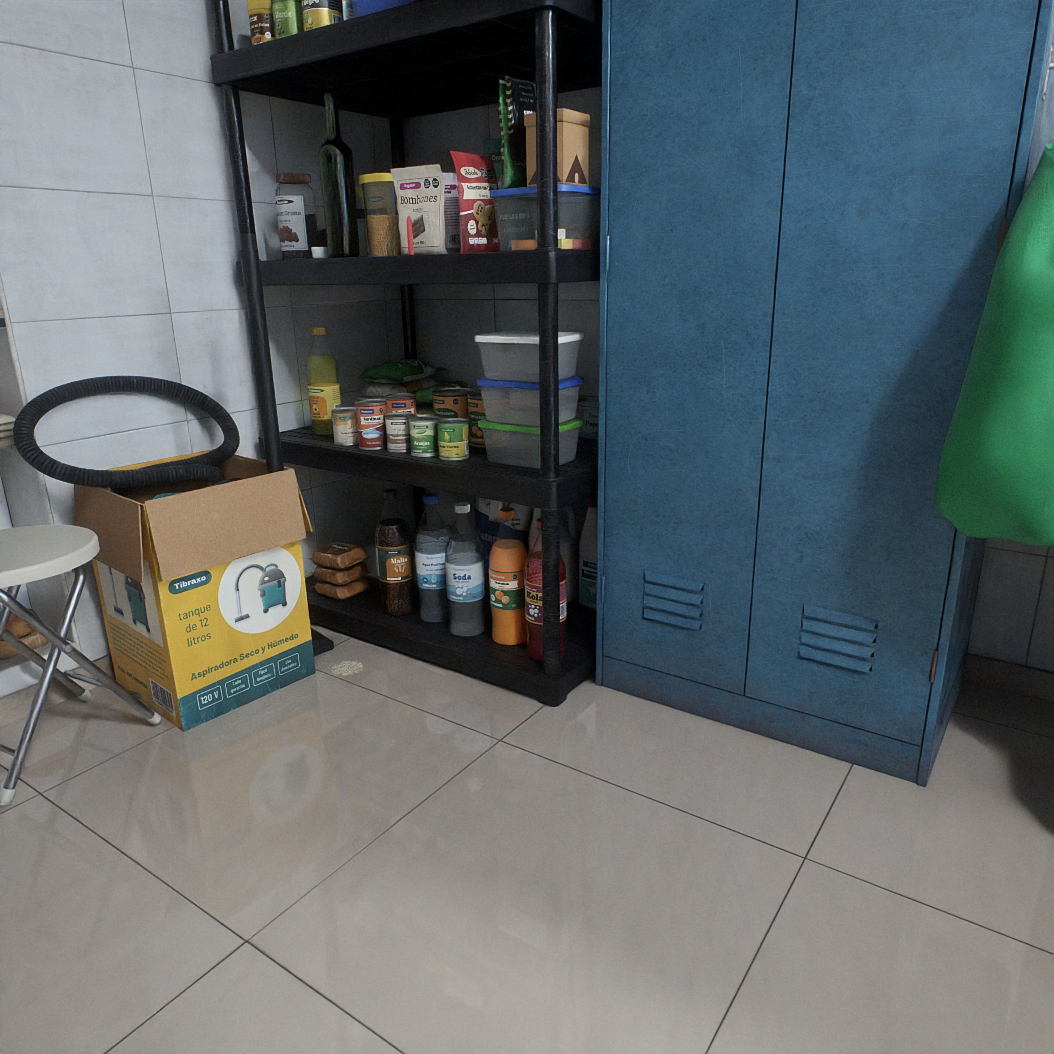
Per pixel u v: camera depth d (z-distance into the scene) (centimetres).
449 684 181.7
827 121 123.3
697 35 130.8
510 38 155.6
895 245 122.5
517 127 150.6
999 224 114.2
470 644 186.2
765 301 135.9
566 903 118.4
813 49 121.8
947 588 131.5
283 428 216.0
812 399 135.8
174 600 157.8
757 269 135.3
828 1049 95.6
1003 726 160.8
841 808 137.7
